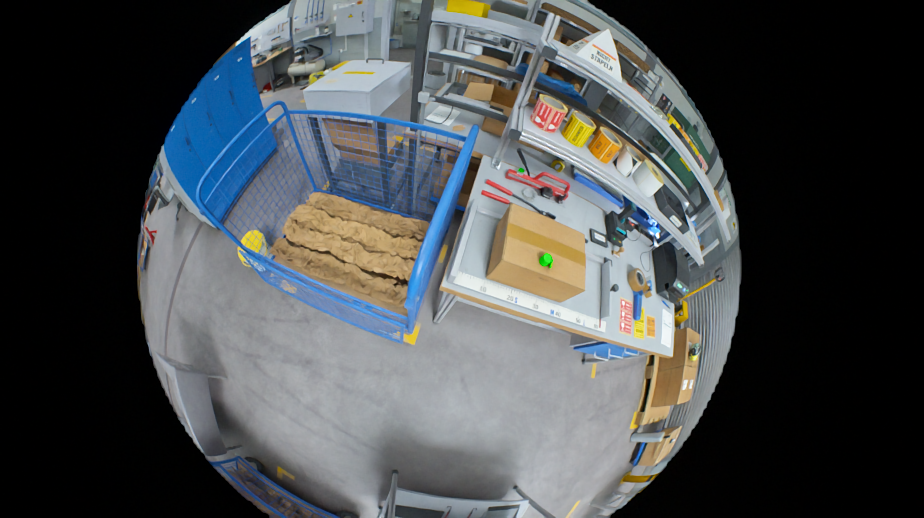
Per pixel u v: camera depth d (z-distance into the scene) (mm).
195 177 1008
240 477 444
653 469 727
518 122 674
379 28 2117
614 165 664
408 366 1460
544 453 1263
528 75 581
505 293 762
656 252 943
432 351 1520
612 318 790
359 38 2303
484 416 1373
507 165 1031
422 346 1525
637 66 954
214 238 1573
